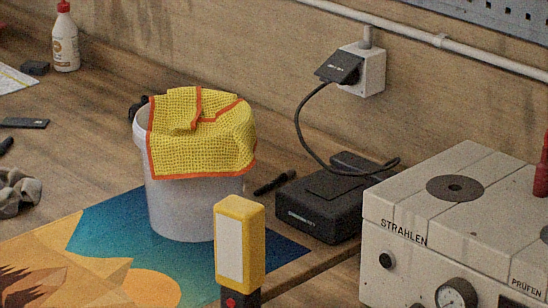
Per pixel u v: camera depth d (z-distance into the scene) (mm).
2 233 1835
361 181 1887
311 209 1806
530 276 1372
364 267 1600
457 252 1455
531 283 1375
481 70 1765
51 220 1879
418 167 1619
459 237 1444
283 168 2065
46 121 2243
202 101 1874
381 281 1583
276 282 1707
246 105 1828
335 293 1679
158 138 1720
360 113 2001
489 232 1444
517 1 1649
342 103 2027
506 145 1774
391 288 1572
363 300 1624
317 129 2099
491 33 1727
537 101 1700
